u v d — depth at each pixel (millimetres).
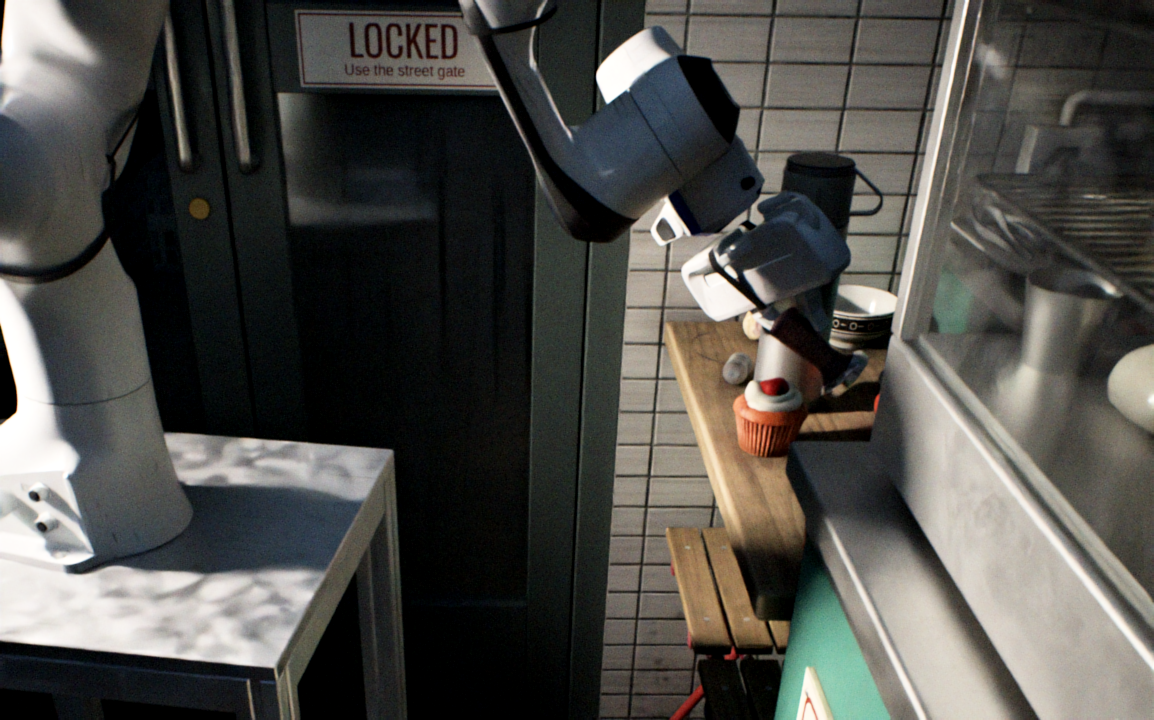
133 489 1002
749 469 1152
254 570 1001
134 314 955
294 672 934
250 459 1182
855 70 1368
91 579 984
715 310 1209
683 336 1465
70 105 842
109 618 936
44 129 797
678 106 959
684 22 1336
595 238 1028
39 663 920
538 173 1009
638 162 980
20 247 830
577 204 997
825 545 782
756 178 1080
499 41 906
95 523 990
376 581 1263
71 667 918
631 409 1603
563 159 982
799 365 1235
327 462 1179
